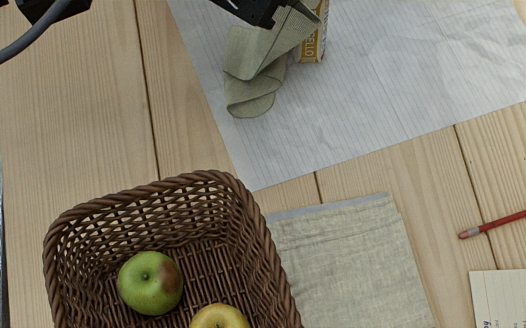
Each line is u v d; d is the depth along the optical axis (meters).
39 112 0.723
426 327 0.640
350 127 0.727
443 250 0.684
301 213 0.690
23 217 0.683
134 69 0.744
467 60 0.759
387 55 0.758
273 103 0.734
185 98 0.733
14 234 0.677
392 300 0.654
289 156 0.713
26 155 0.706
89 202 0.585
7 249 0.671
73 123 0.719
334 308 0.652
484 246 0.687
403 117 0.733
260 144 0.717
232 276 0.662
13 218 0.682
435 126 0.730
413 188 0.706
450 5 0.783
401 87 0.745
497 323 0.655
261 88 0.734
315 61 0.748
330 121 0.729
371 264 0.667
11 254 0.670
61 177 0.698
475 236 0.690
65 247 0.590
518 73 0.756
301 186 0.703
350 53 0.758
